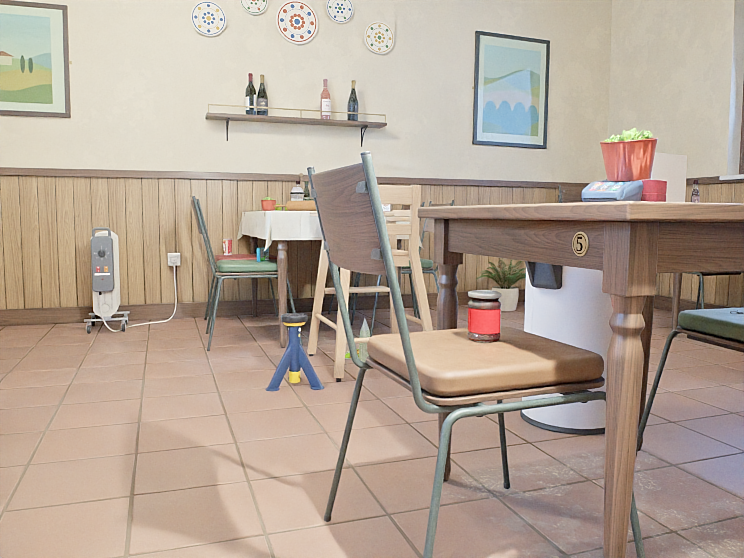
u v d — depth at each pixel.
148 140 4.135
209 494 1.581
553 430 2.063
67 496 1.560
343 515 1.478
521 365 1.103
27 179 3.915
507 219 1.314
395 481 1.671
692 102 4.497
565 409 2.044
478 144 4.947
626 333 0.981
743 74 4.212
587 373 1.147
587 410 2.030
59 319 4.041
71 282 4.058
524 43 5.002
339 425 2.120
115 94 4.040
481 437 2.012
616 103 5.260
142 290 4.213
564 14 5.117
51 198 3.971
